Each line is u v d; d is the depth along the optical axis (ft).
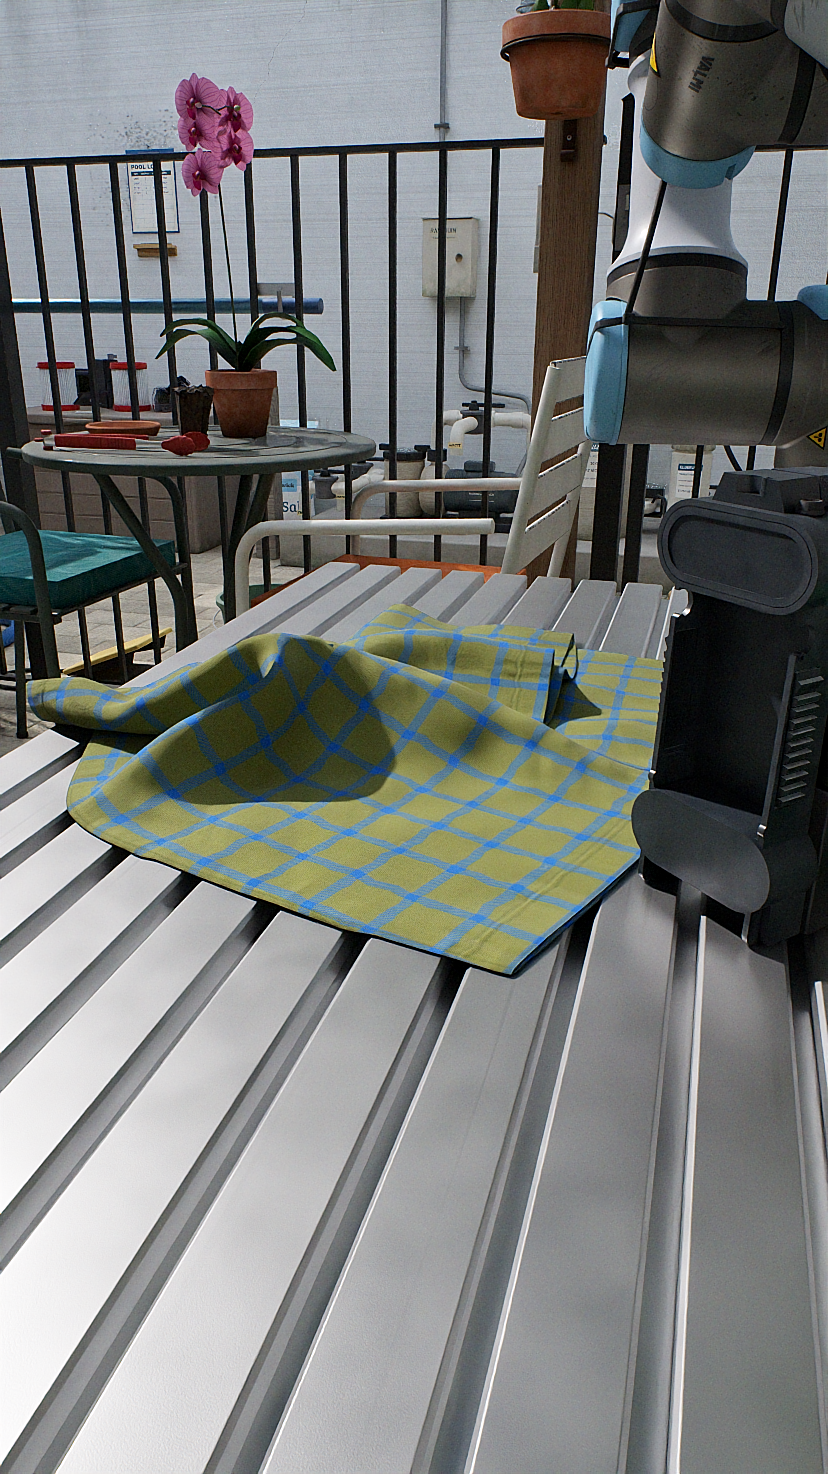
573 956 1.242
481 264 13.679
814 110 1.643
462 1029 1.051
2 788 1.579
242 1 13.387
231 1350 0.723
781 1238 0.814
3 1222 0.829
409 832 1.430
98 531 14.564
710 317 2.111
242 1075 0.985
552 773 1.585
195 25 13.655
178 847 1.391
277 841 1.407
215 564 13.700
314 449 5.589
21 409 7.800
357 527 4.987
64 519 14.656
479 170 13.283
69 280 15.432
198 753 1.544
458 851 1.383
